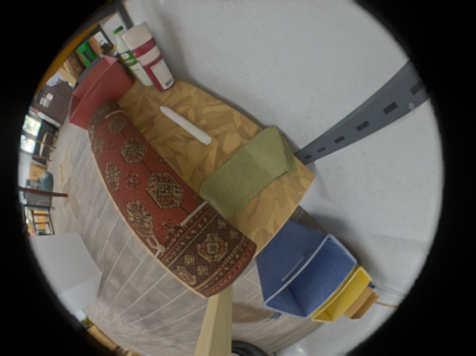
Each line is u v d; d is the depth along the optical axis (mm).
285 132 274
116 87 271
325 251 445
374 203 165
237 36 125
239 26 104
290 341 401
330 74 95
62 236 346
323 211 449
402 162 66
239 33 117
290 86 161
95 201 665
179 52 231
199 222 182
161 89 298
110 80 228
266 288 310
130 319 449
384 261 186
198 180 271
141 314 492
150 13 88
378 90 51
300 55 102
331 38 51
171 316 514
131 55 176
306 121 199
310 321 460
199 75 294
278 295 335
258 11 66
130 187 179
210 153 279
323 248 468
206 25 121
